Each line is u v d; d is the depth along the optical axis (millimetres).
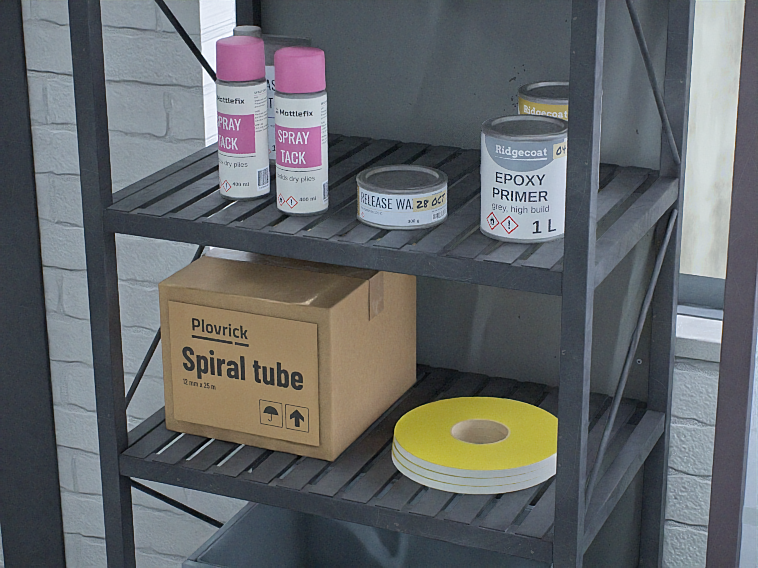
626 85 2275
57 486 2984
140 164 2697
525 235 1993
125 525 2302
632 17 1945
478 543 2068
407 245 1998
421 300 2513
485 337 2489
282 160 2086
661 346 2351
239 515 2470
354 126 2465
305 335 2179
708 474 2462
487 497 2133
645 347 2388
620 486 2187
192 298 2238
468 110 2382
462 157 2356
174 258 2729
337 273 2284
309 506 2156
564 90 2183
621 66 2270
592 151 1842
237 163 2148
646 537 2458
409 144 2423
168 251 2730
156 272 2753
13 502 3037
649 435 2310
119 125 2690
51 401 2928
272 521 2559
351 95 2451
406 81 2408
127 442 2277
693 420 2445
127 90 2662
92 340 2211
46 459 2971
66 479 2978
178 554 2927
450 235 2027
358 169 2310
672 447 2472
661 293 2326
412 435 2225
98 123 2105
